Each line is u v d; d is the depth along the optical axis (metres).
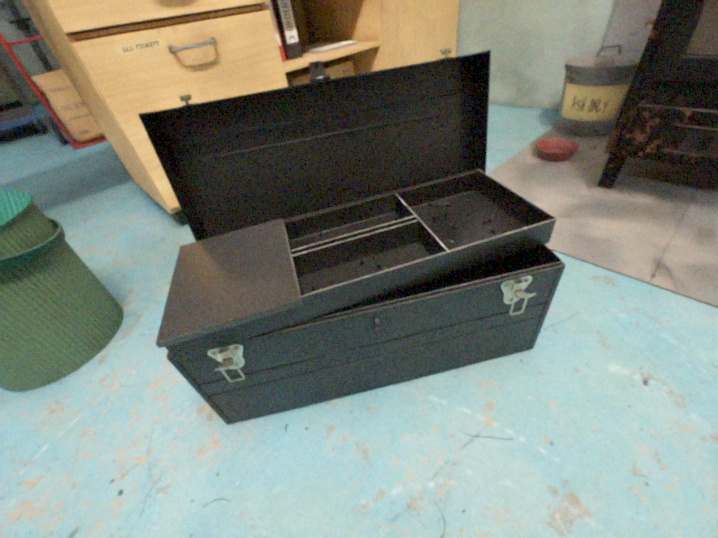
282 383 0.522
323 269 0.525
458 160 0.683
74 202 1.495
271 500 0.479
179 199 0.579
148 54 0.862
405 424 0.538
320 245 0.512
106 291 0.808
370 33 1.418
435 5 1.505
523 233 0.471
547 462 0.469
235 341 0.428
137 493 0.510
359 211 0.610
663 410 0.501
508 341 0.574
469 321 0.514
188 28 0.899
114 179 1.666
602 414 0.509
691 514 0.404
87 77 0.828
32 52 4.414
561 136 1.331
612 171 0.953
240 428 0.570
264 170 0.628
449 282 0.776
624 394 0.527
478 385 0.573
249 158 0.613
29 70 4.462
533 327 0.562
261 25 1.025
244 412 0.556
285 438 0.546
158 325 0.796
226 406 0.534
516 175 1.129
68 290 0.678
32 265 0.612
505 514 0.431
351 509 0.457
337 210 0.595
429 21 1.519
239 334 0.423
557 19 1.406
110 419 0.616
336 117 0.603
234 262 0.491
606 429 0.492
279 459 0.522
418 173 0.682
